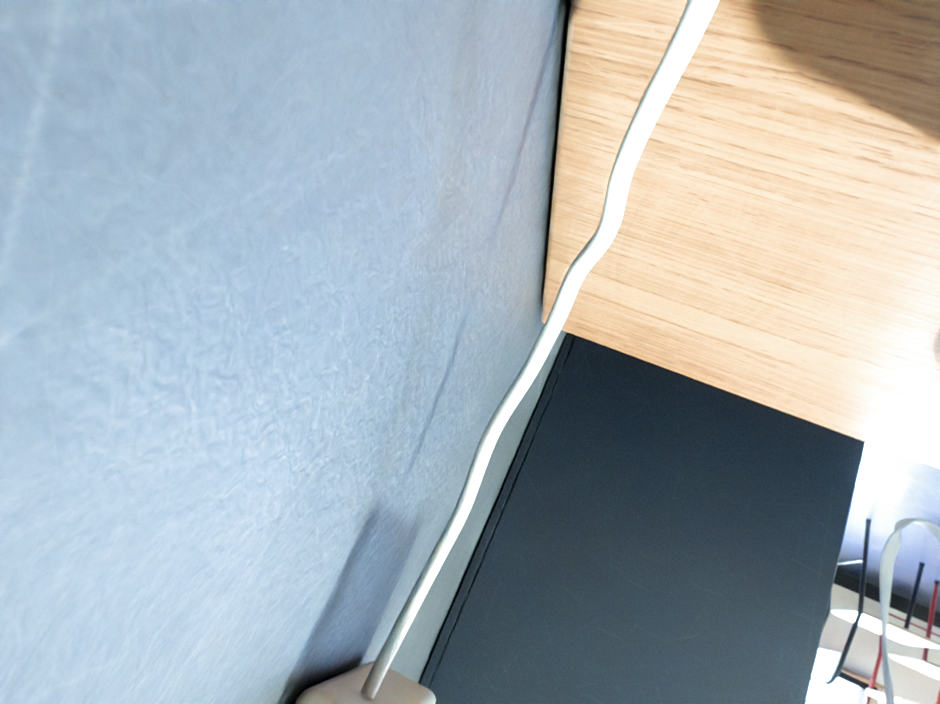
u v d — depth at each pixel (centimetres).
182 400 10.5
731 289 33.6
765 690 64.0
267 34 9.2
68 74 6.6
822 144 23.1
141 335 9.0
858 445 72.2
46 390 7.8
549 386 78.1
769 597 67.1
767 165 25.0
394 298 18.2
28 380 7.5
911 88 19.9
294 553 18.1
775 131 23.4
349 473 20.2
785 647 65.2
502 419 24.5
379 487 24.1
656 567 69.2
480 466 25.1
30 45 6.2
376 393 19.8
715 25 20.7
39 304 7.3
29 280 7.1
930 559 327.2
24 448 7.9
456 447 36.7
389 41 12.5
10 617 8.7
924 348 31.1
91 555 9.8
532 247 36.0
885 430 40.2
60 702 10.5
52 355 7.7
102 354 8.5
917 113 20.5
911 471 245.8
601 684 65.4
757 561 68.5
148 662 12.6
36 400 7.8
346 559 23.5
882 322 30.7
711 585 68.0
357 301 15.8
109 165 7.5
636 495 72.3
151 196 8.3
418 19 13.3
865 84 20.4
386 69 12.8
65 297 7.6
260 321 11.9
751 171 25.7
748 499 71.0
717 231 29.9
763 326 35.5
